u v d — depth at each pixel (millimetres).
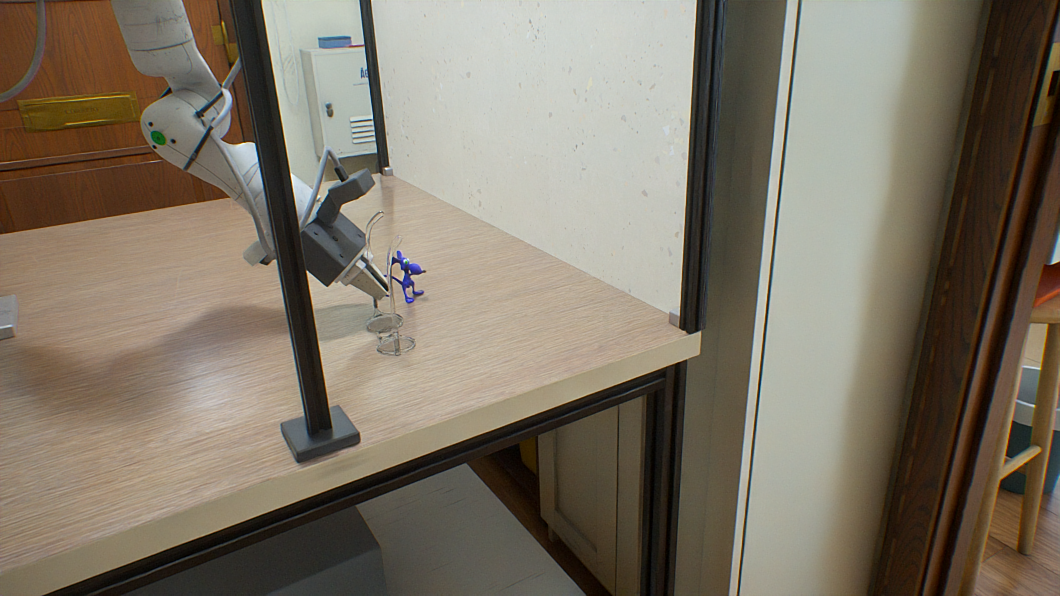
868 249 992
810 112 846
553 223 1125
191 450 694
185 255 1208
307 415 686
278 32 2387
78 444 711
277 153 592
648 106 877
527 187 1167
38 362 873
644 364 855
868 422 1141
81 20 2106
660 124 866
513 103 1143
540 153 1109
